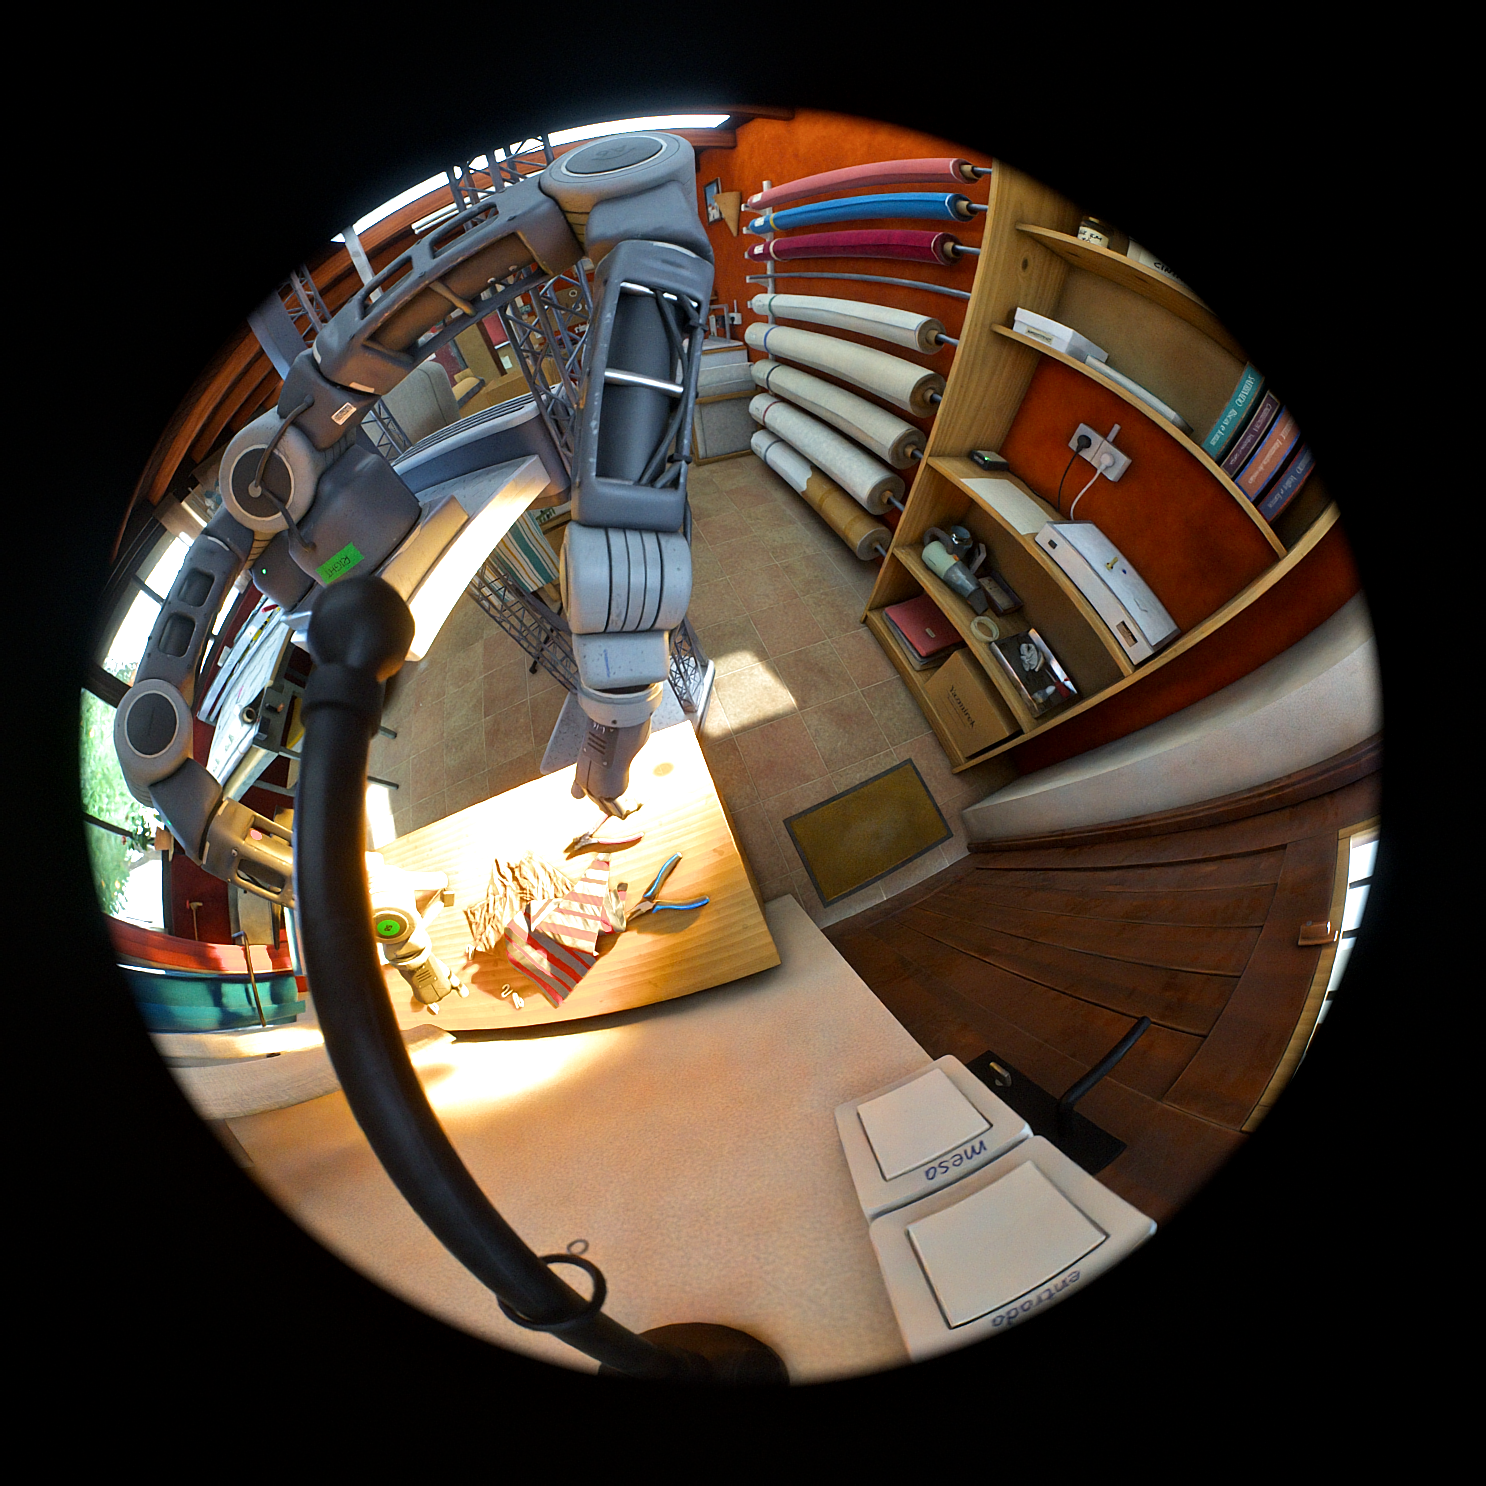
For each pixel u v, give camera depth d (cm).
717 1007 40.0
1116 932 28.7
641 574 16.5
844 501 140.9
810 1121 14.7
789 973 44.1
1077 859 56.1
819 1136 13.0
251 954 22.0
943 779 124.4
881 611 141.7
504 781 138.1
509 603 177.5
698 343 10.8
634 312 8.9
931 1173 6.2
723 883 46.5
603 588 15.9
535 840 50.3
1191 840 28.3
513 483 30.1
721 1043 29.7
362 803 5.5
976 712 102.7
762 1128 15.2
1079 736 86.7
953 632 125.4
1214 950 11.3
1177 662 44.8
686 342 140.3
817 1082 18.8
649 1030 37.5
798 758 132.0
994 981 38.7
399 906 24.3
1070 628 76.7
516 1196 8.3
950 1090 10.4
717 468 210.5
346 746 5.3
